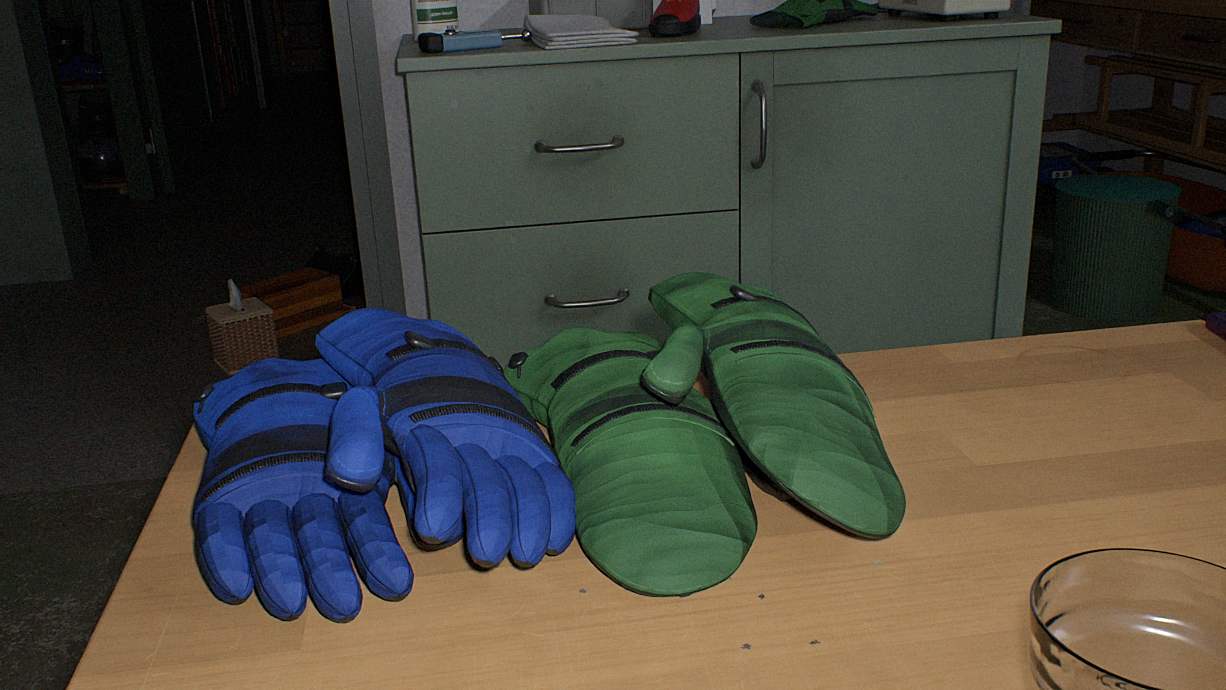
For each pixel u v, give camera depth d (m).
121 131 4.833
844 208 1.947
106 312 3.462
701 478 0.572
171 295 3.600
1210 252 3.110
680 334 0.608
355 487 0.536
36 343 3.218
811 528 0.591
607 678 0.480
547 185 1.848
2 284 3.792
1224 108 3.723
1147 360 0.786
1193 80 3.147
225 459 0.594
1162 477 0.627
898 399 0.741
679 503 0.556
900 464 0.654
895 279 2.008
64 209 3.796
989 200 1.982
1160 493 0.610
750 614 0.520
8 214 3.716
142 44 4.769
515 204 1.851
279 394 0.645
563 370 0.690
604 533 0.547
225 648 0.512
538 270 1.896
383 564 0.531
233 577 0.531
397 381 0.604
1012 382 0.760
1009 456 0.658
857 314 2.021
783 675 0.477
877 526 0.535
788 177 1.912
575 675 0.483
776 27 1.941
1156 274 2.991
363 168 2.214
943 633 0.500
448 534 0.509
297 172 5.389
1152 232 2.927
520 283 1.899
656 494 0.560
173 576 0.572
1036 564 0.549
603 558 0.540
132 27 4.848
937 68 1.877
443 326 0.717
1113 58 3.609
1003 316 2.057
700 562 0.534
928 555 0.561
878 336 2.042
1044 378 0.764
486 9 2.149
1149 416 0.701
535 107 1.801
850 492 0.534
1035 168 1.965
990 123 1.933
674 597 0.536
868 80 1.875
